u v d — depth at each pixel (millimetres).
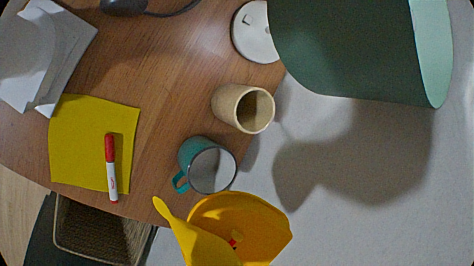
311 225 345
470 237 140
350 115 363
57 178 345
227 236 192
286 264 347
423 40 249
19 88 215
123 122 389
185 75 421
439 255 167
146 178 435
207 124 466
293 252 348
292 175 418
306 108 451
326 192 348
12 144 283
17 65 162
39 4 237
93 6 305
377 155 299
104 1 267
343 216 307
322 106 420
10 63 141
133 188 427
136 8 295
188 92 432
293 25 230
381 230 251
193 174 475
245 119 460
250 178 507
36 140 312
